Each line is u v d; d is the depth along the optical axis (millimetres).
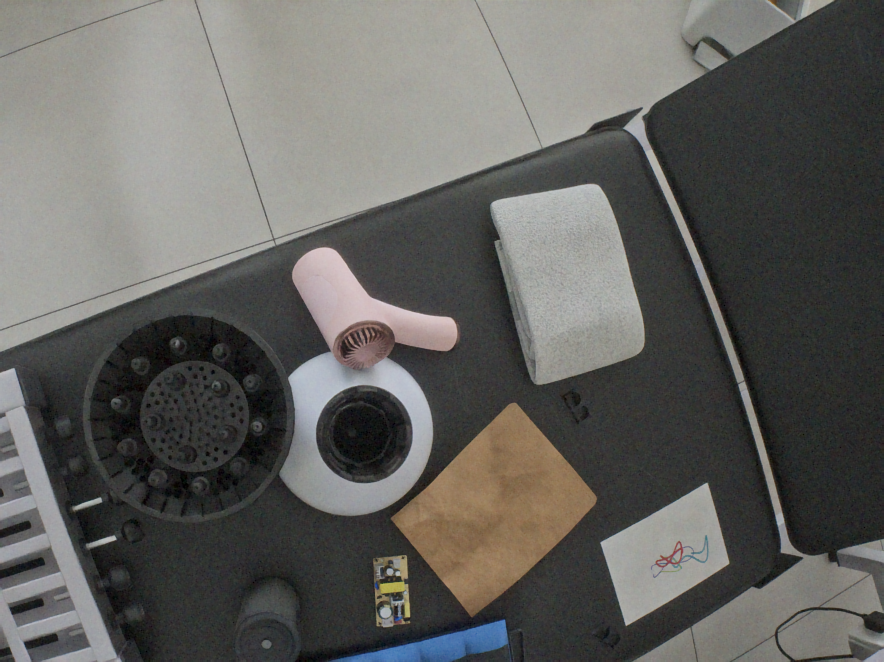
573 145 943
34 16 1541
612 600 840
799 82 762
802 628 1300
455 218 921
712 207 886
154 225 1458
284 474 820
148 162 1479
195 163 1478
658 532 853
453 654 799
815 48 736
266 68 1511
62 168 1479
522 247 868
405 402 809
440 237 918
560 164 933
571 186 928
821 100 745
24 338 1423
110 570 800
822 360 795
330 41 1521
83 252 1450
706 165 882
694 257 1441
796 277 811
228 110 1496
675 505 858
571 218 874
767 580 848
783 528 918
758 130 818
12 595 755
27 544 767
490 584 835
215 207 1463
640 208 922
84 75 1513
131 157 1481
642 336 856
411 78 1506
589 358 853
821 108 747
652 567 845
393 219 923
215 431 820
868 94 698
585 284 858
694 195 902
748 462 865
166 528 864
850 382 767
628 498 862
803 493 825
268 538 862
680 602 837
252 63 1513
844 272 760
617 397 883
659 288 905
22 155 1485
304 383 822
